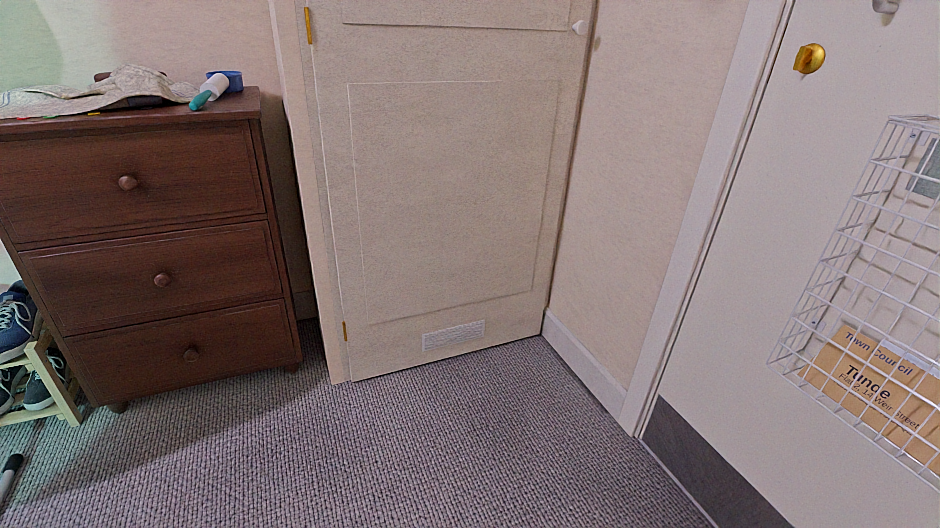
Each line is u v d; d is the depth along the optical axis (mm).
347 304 1264
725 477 1014
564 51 1150
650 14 992
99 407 1285
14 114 858
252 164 1060
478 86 1100
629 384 1280
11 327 1102
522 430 1297
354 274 1225
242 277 1184
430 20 980
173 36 1137
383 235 1198
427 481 1142
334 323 1305
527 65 1128
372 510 1068
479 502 1099
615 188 1200
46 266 981
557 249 1516
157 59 1146
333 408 1334
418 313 1379
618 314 1275
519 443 1257
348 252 1185
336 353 1361
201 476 1118
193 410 1298
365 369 1410
